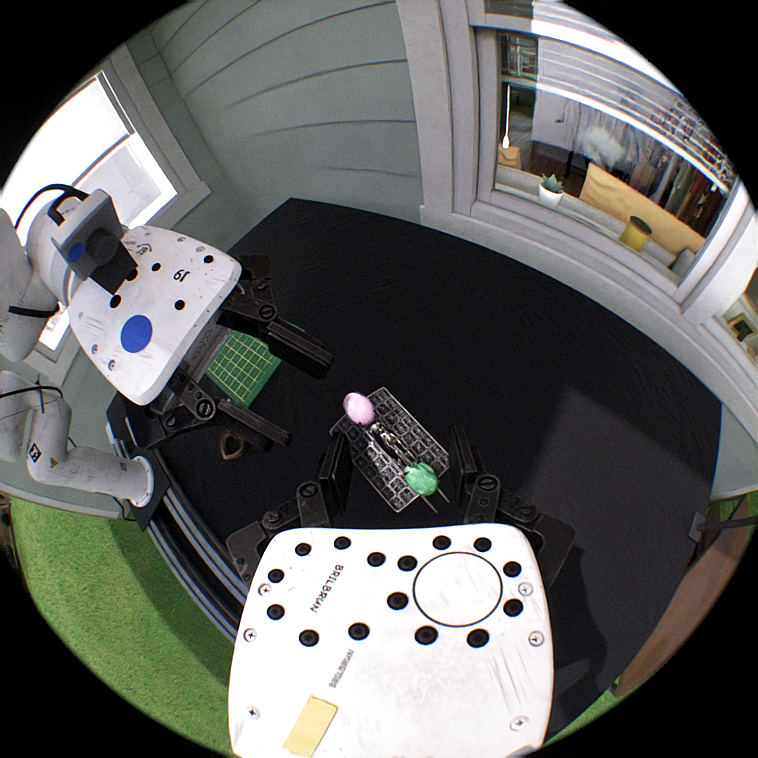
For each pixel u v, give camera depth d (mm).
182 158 847
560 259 579
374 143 611
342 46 330
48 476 199
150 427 109
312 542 85
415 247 656
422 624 51
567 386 443
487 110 392
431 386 495
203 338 139
